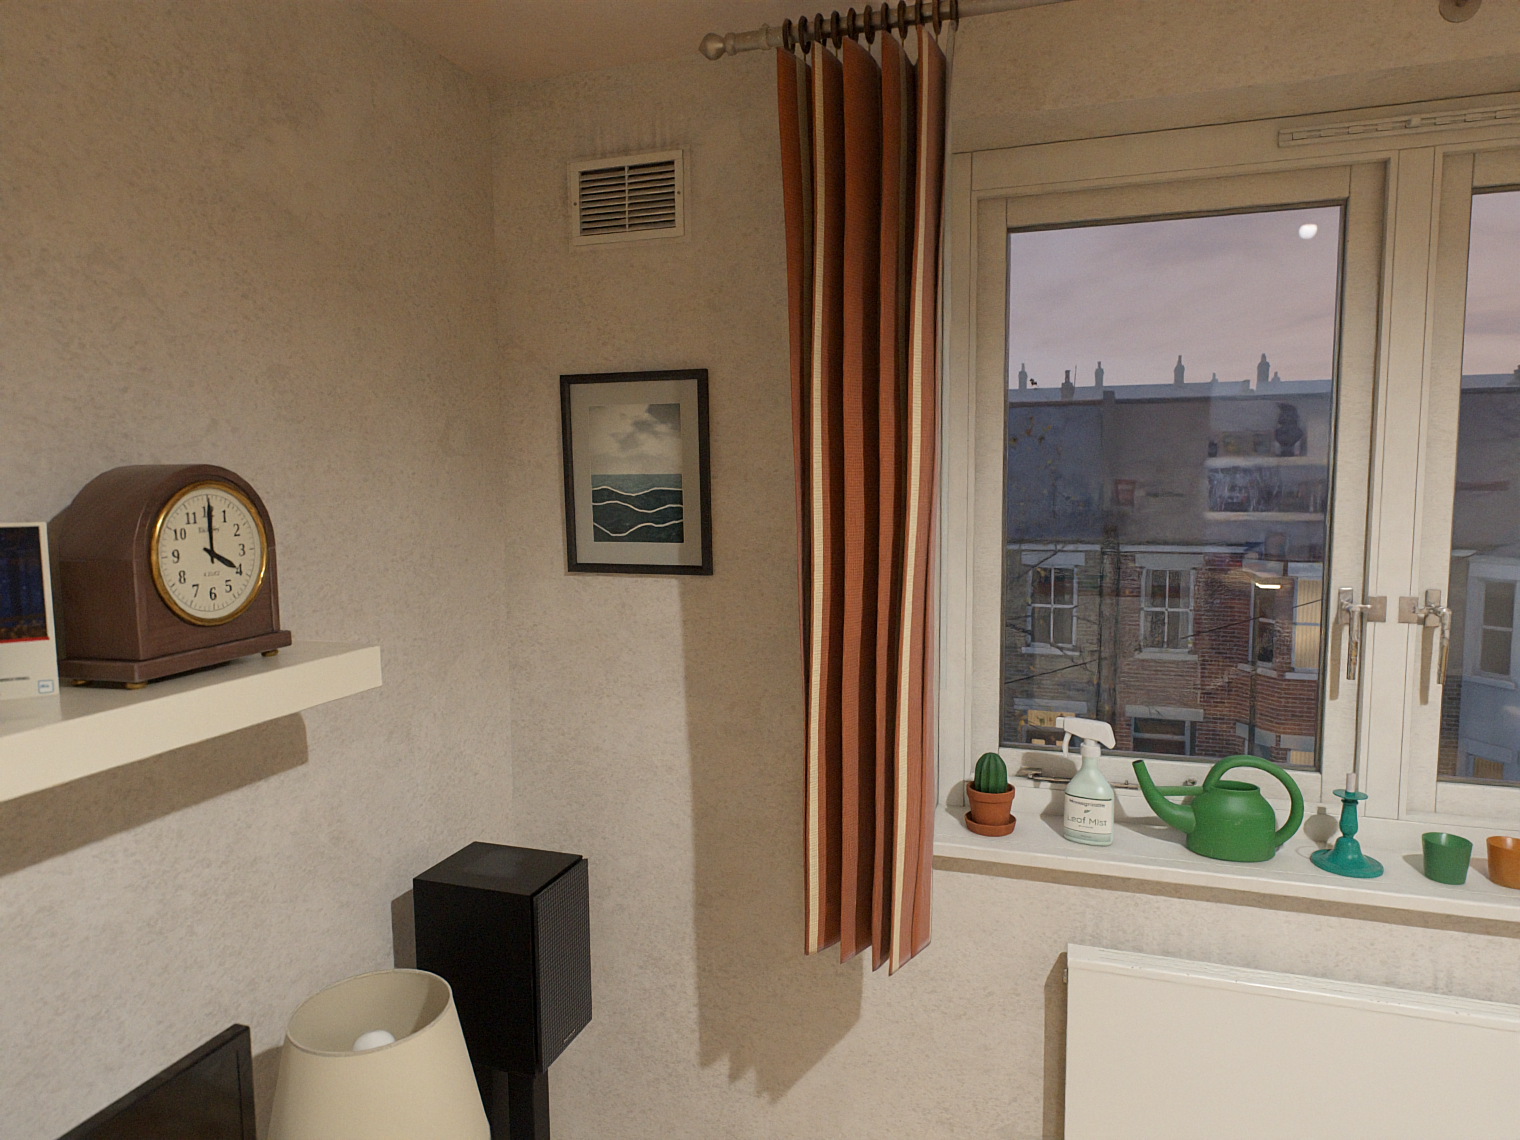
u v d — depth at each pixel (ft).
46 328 3.546
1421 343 5.119
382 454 5.259
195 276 4.133
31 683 3.198
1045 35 5.073
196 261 4.136
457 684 5.939
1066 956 5.481
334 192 4.883
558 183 6.028
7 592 3.147
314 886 4.857
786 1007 6.058
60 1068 3.655
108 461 3.782
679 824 6.175
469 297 5.969
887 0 5.053
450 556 5.846
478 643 6.137
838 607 4.800
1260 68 4.780
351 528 5.048
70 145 3.615
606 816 6.338
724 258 5.735
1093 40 5.003
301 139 4.672
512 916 4.964
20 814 3.496
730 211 5.697
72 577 3.325
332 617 4.934
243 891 4.443
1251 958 5.173
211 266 4.208
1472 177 5.058
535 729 6.447
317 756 4.857
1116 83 4.988
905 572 4.478
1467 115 4.934
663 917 6.274
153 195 3.940
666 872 6.237
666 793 6.184
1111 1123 5.244
